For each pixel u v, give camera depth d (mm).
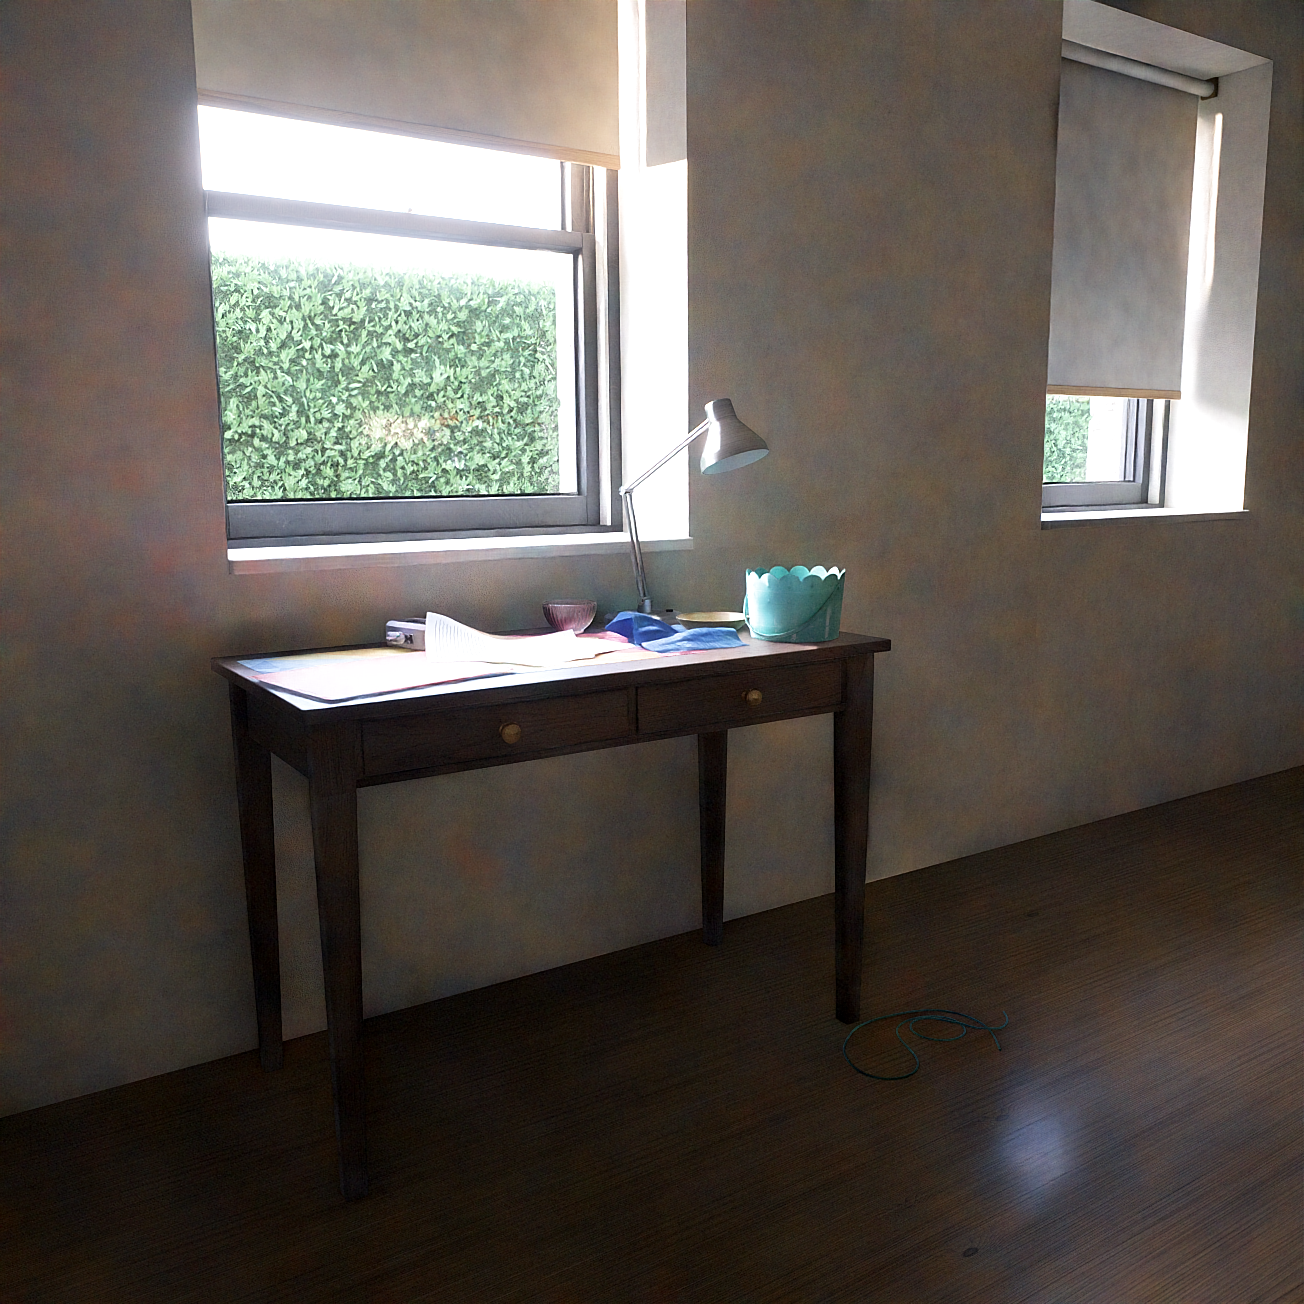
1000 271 3014
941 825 3159
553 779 2471
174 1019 2099
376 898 2284
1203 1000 2346
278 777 2147
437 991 2384
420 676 1766
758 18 2511
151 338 1937
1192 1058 2117
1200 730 3787
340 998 1672
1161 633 3602
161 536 1985
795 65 2580
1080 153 3452
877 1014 2300
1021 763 3312
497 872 2425
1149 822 3519
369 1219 1684
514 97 2466
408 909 2325
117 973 2036
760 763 2780
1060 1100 1981
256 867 2035
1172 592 3606
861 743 2172
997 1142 1860
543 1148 1856
